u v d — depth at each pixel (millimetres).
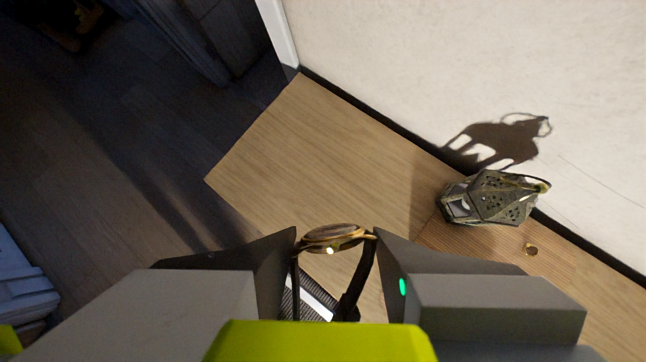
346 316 99
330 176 400
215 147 1339
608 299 315
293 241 118
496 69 218
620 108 179
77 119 1493
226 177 418
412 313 57
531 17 169
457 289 55
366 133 414
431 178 382
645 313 307
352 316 99
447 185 366
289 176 407
